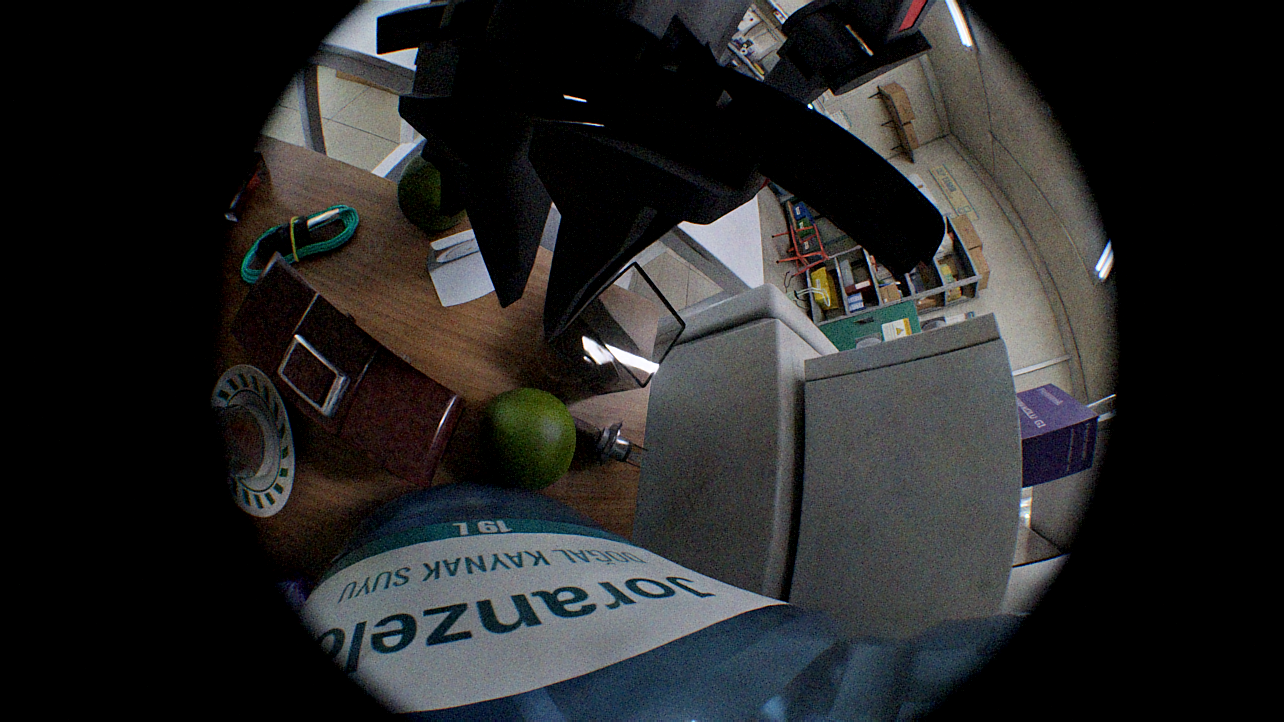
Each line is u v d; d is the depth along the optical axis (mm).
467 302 205
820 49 130
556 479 175
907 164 2377
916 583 139
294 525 55
